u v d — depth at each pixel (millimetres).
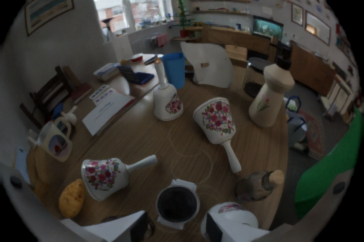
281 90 140
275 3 851
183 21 1472
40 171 135
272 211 95
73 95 433
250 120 234
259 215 100
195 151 206
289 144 741
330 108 605
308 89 1315
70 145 227
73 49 737
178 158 201
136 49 1328
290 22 922
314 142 657
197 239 97
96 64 1049
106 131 265
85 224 100
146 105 314
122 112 308
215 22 1994
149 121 272
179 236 104
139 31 1327
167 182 172
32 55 337
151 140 234
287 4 669
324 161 265
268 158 165
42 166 159
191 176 175
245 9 1317
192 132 236
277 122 215
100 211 129
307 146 624
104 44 998
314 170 349
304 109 1019
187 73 376
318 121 800
